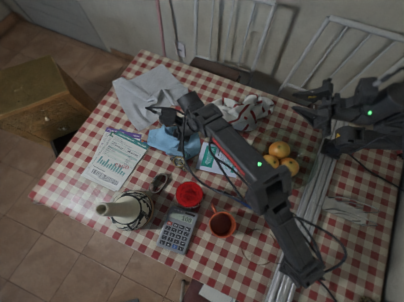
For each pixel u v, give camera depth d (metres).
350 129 0.599
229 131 0.439
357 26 0.736
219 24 1.118
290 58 1.130
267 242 0.650
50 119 1.131
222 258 0.634
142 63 0.884
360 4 0.789
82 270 1.287
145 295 1.245
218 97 0.828
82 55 1.856
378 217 0.678
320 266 0.473
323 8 0.848
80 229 1.367
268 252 0.641
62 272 1.284
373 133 0.585
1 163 1.515
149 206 0.611
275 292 0.580
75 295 1.244
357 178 0.721
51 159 1.528
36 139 1.217
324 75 1.140
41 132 1.186
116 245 1.336
